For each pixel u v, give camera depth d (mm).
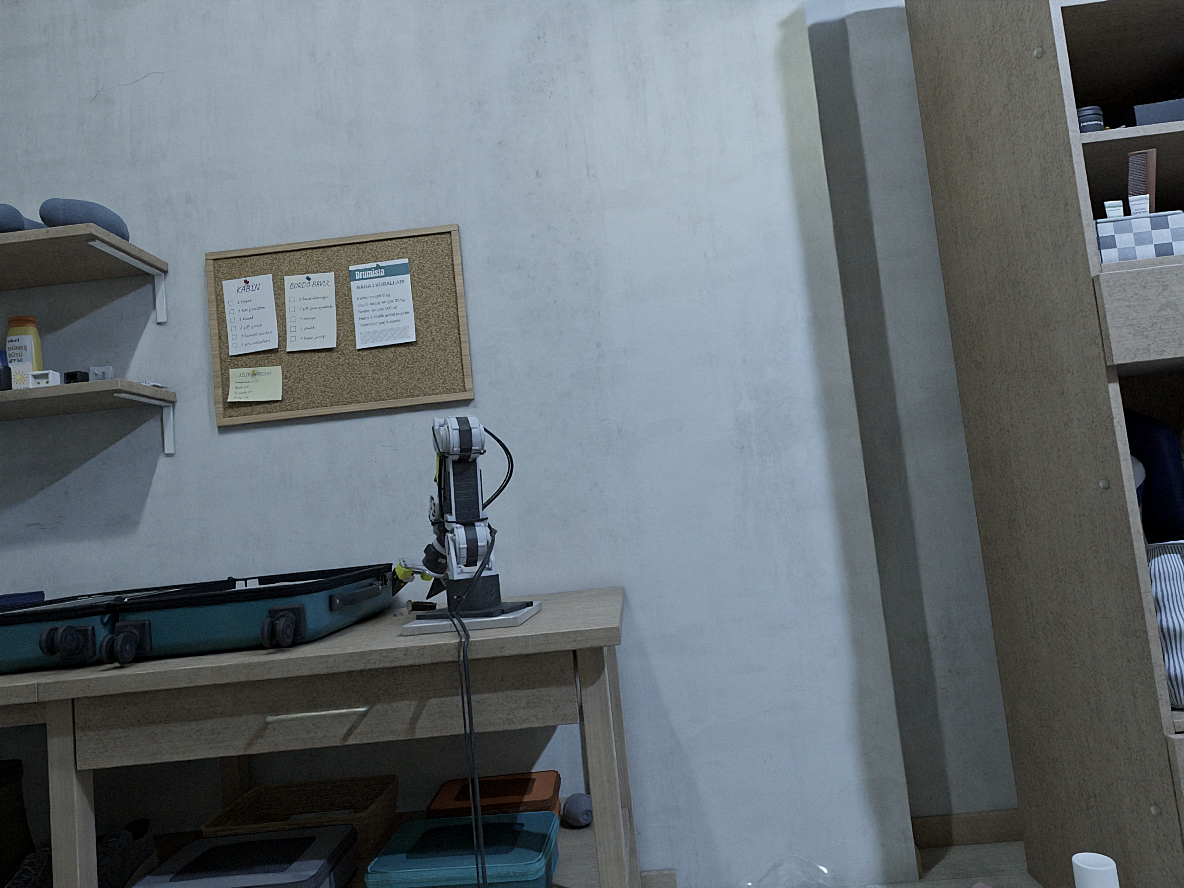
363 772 1849
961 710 1955
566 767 1827
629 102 1939
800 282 1884
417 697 1273
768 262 1891
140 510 1924
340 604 1458
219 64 2000
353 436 1911
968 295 1743
